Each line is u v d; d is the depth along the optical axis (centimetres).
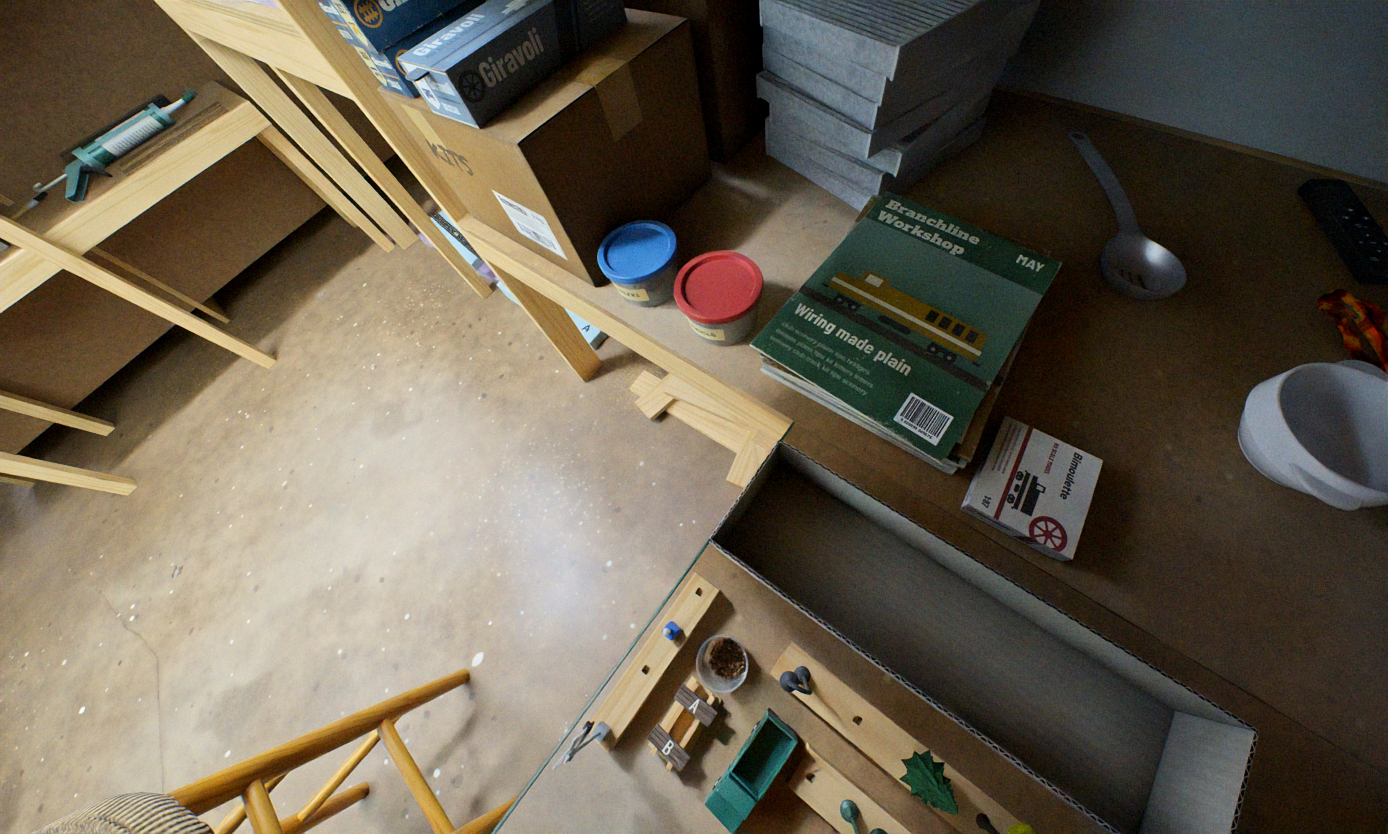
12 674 98.4
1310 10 40.7
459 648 88.2
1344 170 47.3
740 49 51.7
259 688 89.4
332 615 94.9
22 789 85.4
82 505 120.6
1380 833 23.8
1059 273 46.1
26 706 94.1
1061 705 29.2
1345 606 29.2
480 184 50.4
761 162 61.2
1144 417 37.8
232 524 109.8
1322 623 29.0
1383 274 39.0
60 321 116.9
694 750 31.5
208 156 103.5
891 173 48.6
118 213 95.8
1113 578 32.5
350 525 104.8
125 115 106.1
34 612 105.8
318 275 154.0
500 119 38.8
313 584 99.0
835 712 30.3
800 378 39.9
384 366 127.7
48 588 108.7
